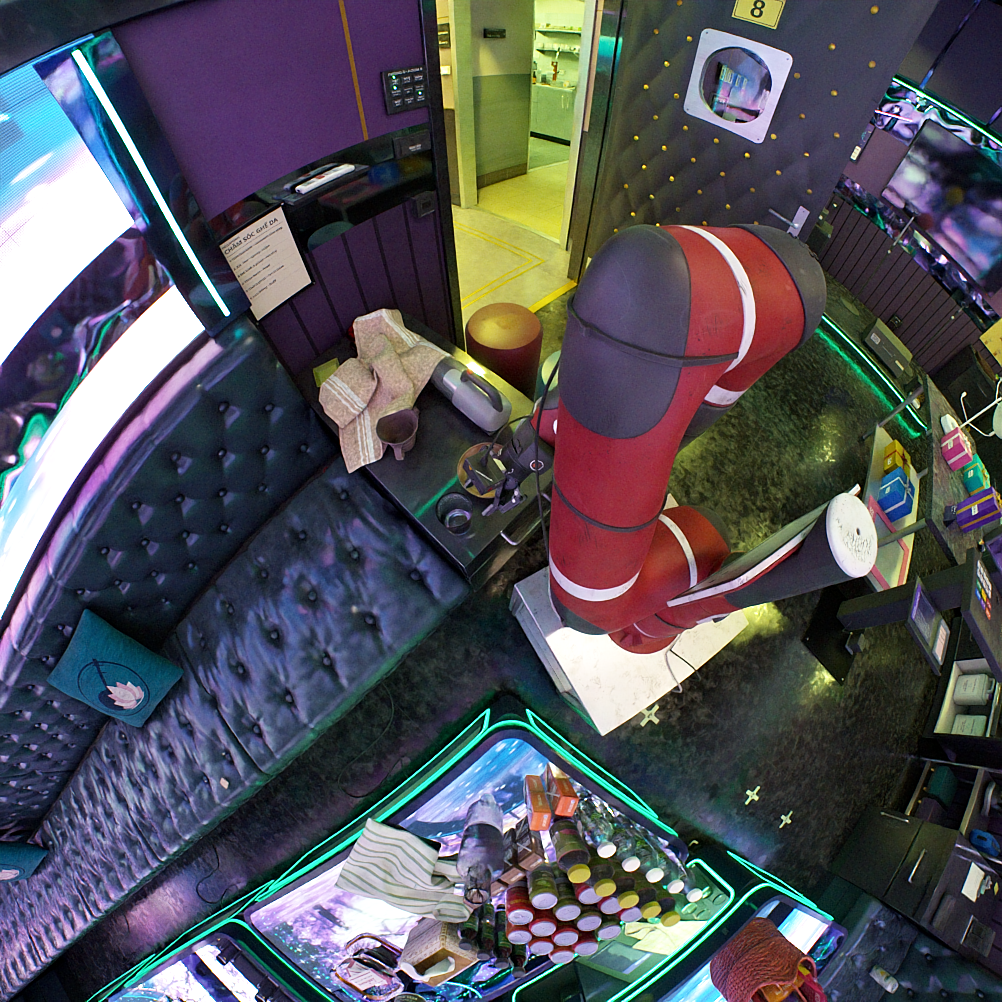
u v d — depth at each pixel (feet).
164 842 1.866
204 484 2.768
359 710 4.084
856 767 3.224
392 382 3.041
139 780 2.182
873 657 3.999
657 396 0.605
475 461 2.167
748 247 0.521
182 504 2.702
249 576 3.340
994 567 1.468
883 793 2.822
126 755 2.286
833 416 5.885
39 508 1.493
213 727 2.681
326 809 3.478
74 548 1.728
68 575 1.700
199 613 3.143
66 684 1.636
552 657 3.937
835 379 6.325
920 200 3.313
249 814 3.263
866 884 1.569
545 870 1.861
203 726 2.657
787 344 0.674
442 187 3.003
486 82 5.597
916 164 2.740
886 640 4.077
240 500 3.249
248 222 1.913
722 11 1.108
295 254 2.493
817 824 2.923
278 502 3.741
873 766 3.138
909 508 3.794
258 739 2.725
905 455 4.389
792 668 4.134
